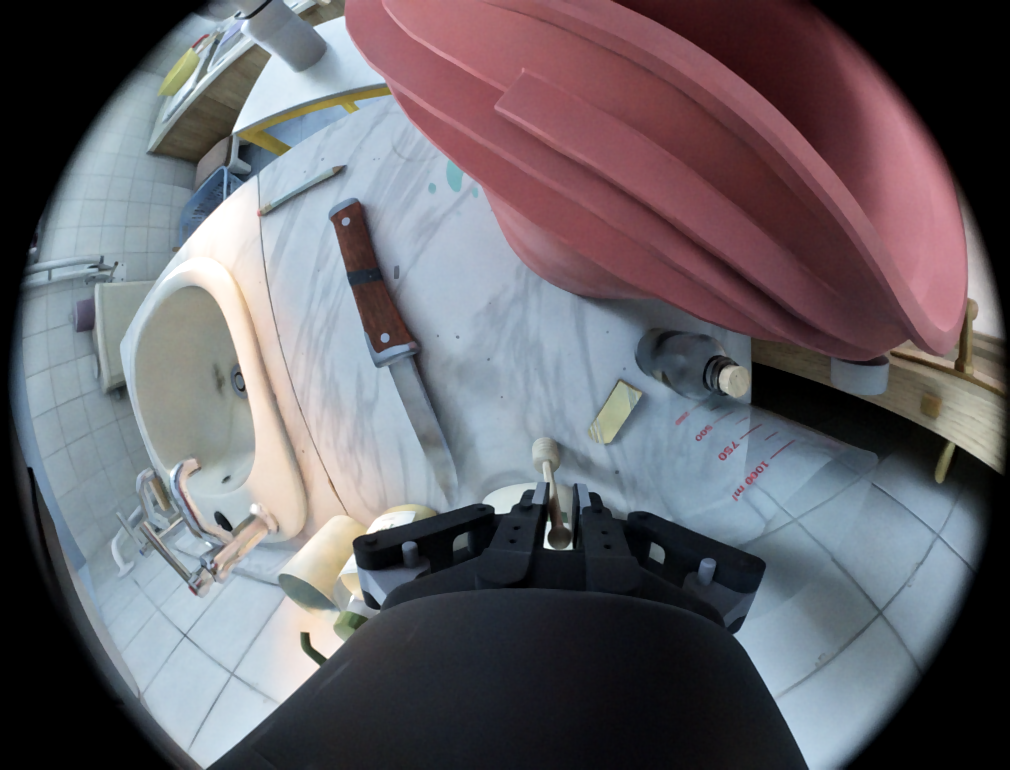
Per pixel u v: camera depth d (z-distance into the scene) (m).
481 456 0.238
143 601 0.140
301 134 0.781
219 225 0.181
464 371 0.218
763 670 0.087
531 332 0.208
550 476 0.185
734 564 0.059
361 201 0.182
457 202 0.182
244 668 0.128
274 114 0.268
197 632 0.145
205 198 0.707
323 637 0.192
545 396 0.221
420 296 0.203
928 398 0.054
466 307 0.205
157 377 0.297
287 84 0.240
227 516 0.286
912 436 0.146
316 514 0.273
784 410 0.388
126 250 0.391
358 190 0.179
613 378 0.214
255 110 0.253
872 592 0.069
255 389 0.221
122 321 0.398
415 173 0.175
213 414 0.409
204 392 0.396
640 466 0.234
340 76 0.251
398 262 0.196
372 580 0.070
